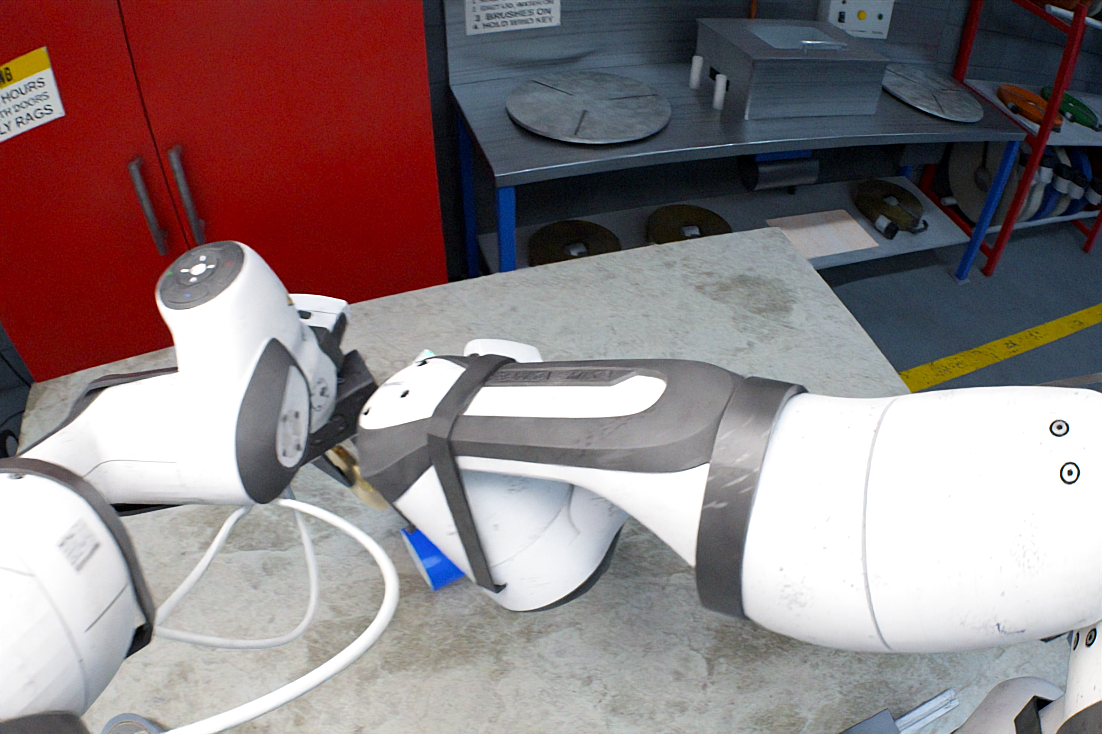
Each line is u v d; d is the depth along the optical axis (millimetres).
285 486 450
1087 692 179
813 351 1255
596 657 871
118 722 709
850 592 229
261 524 994
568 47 2081
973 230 2766
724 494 258
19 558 186
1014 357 2407
